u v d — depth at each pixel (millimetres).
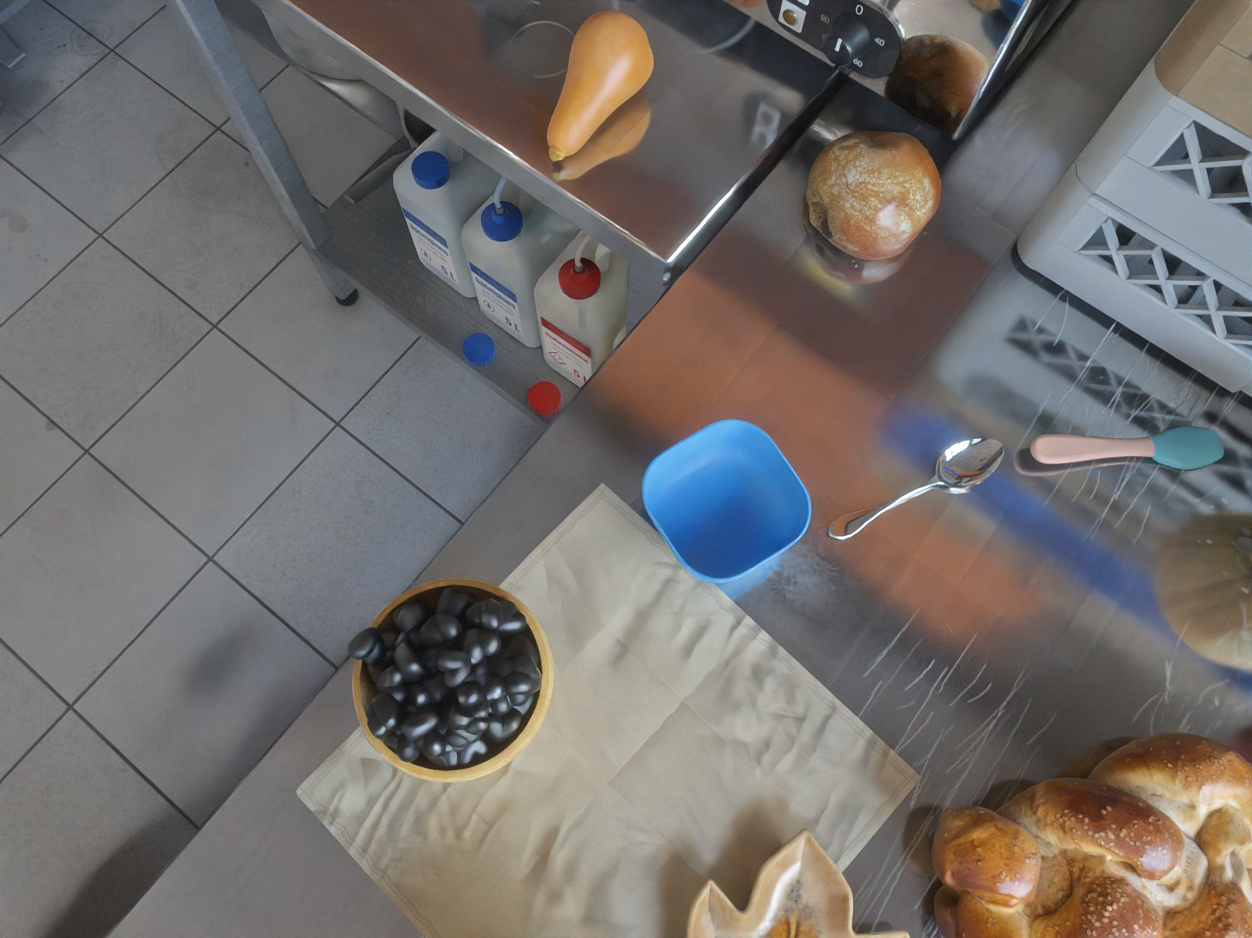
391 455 1610
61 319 1695
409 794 613
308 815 610
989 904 548
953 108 713
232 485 1595
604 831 605
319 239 1502
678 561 637
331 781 615
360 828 606
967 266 736
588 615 649
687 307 726
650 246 743
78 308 1702
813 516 672
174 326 1690
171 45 1890
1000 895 543
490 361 1443
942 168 765
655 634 645
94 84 1860
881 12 685
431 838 604
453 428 1626
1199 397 700
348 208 1534
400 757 533
